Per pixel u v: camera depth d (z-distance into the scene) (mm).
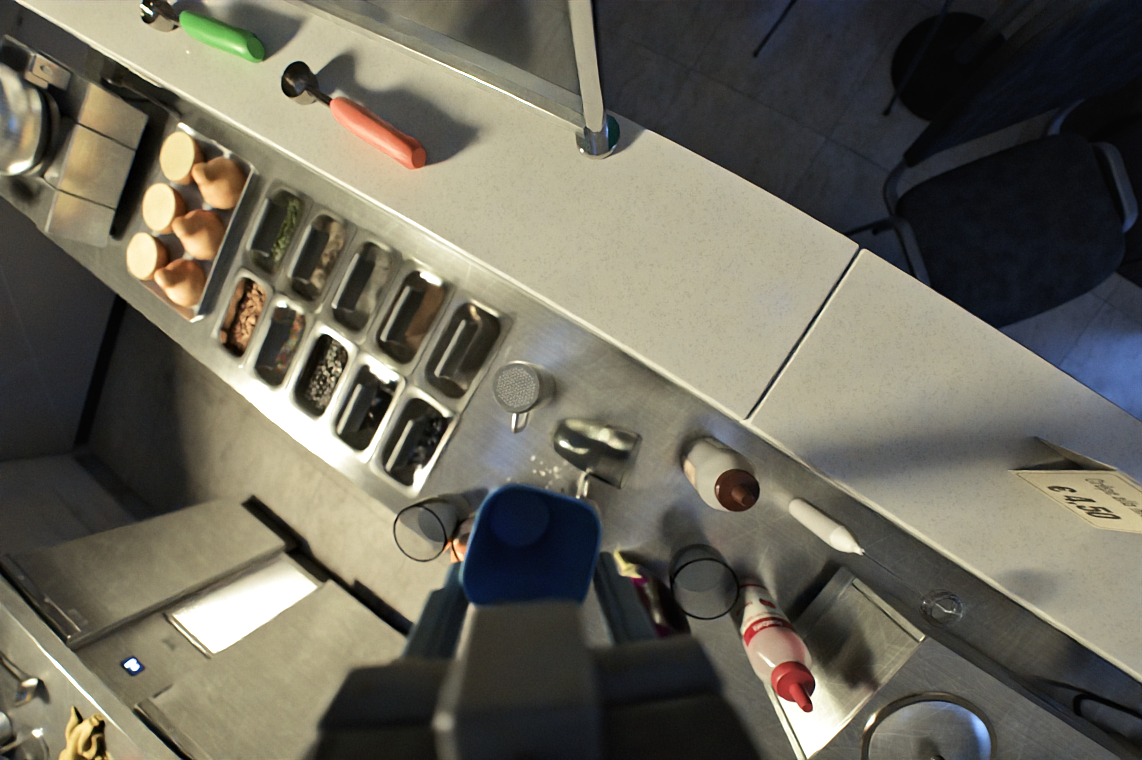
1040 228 734
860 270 261
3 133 482
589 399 521
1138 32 511
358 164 323
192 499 1852
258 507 1757
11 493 1552
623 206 287
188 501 1859
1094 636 251
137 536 1232
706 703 82
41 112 510
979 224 758
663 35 1254
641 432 512
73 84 525
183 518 1401
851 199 1201
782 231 268
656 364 294
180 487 1861
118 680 914
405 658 110
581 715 63
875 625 374
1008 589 261
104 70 485
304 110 328
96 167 578
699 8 1224
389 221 550
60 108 535
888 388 264
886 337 261
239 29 308
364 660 1339
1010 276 761
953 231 764
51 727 866
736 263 276
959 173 766
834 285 267
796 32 1178
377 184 321
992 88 533
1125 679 425
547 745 62
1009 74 512
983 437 255
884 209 1185
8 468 1631
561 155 291
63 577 998
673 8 1239
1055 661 440
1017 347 246
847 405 271
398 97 311
